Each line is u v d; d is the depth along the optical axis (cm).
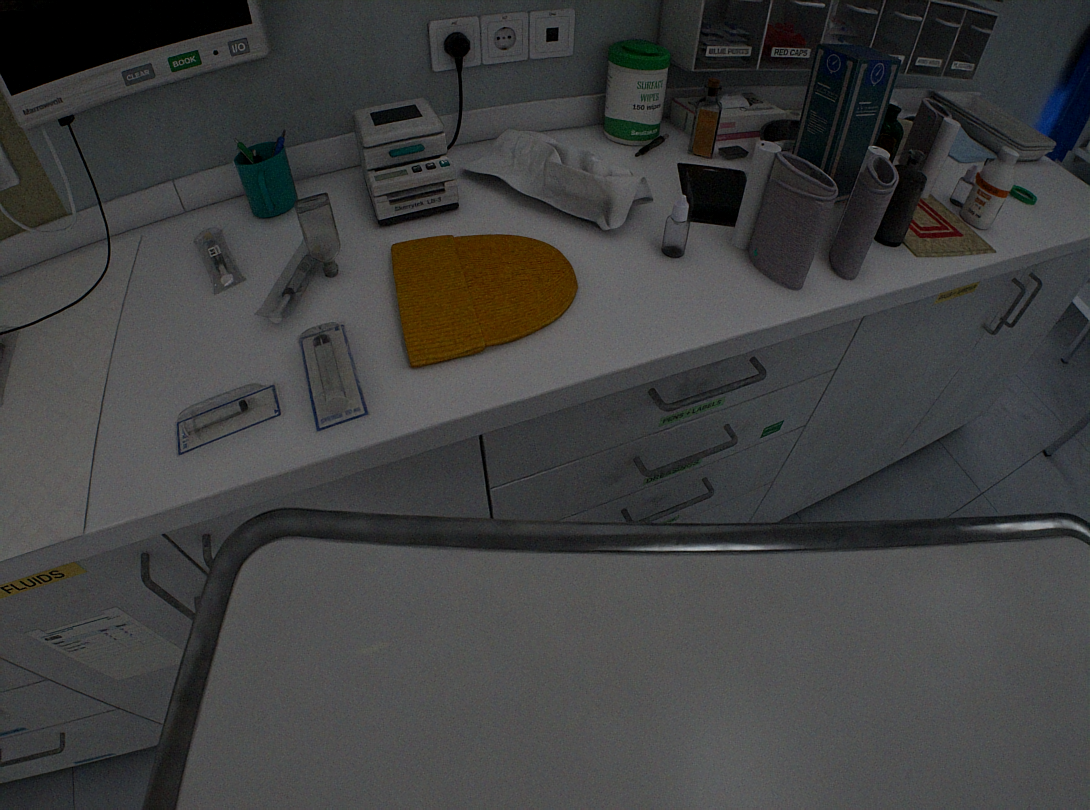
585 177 73.0
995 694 28.9
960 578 34.3
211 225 77.3
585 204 77.9
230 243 74.0
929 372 109.7
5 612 49.4
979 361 121.5
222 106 72.2
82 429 51.7
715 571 34.8
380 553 34.8
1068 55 133.3
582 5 83.1
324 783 25.8
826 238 79.1
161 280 68.6
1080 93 141.1
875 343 87.3
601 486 83.2
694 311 66.3
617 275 70.1
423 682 29.8
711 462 93.9
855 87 69.1
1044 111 150.7
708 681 30.3
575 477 78.1
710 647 31.6
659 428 77.6
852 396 99.4
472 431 57.4
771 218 66.7
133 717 82.0
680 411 76.4
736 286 69.9
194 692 28.1
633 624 32.5
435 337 59.1
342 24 71.4
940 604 33.1
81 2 46.8
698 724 28.8
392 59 78.6
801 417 95.9
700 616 32.9
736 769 27.1
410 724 28.2
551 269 68.0
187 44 56.8
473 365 59.4
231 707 27.8
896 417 121.2
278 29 67.9
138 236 75.8
